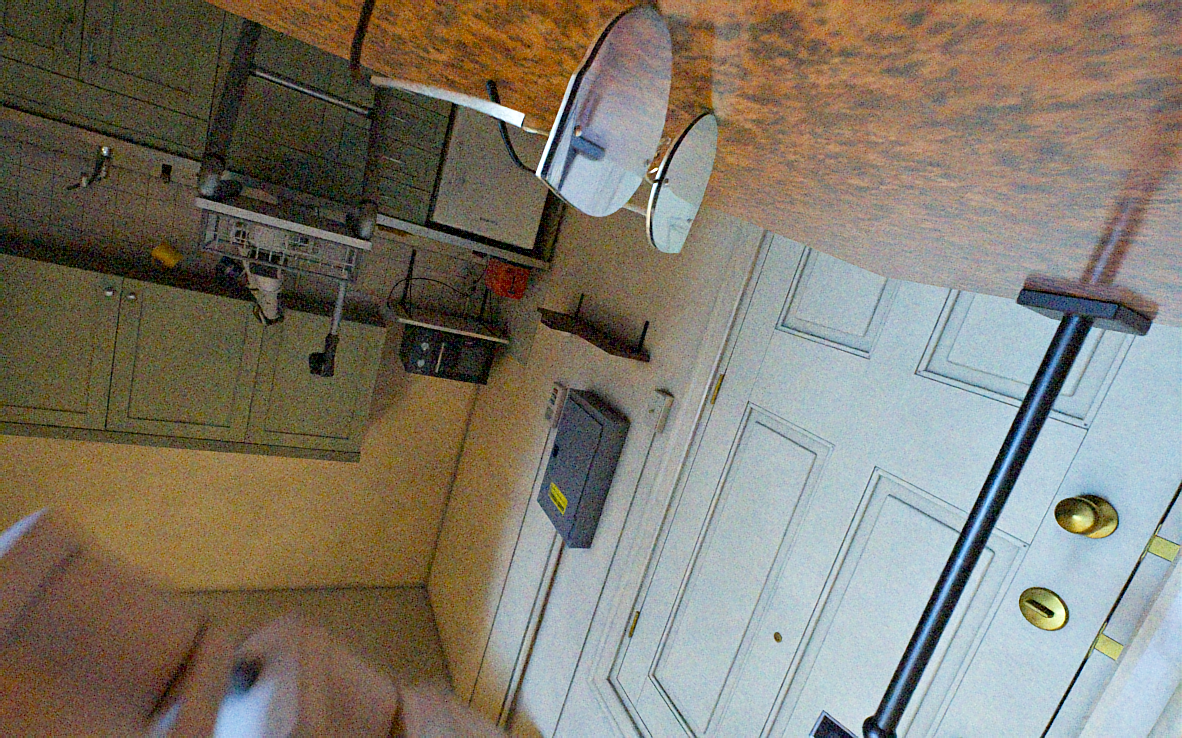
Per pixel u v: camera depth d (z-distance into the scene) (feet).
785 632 4.055
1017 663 2.833
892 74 0.504
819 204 1.109
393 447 10.904
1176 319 1.184
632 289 6.675
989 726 2.893
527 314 9.528
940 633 1.466
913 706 3.243
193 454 9.461
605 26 0.469
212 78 6.527
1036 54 0.411
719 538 4.803
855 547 3.735
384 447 10.828
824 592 3.845
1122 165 0.548
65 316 7.379
